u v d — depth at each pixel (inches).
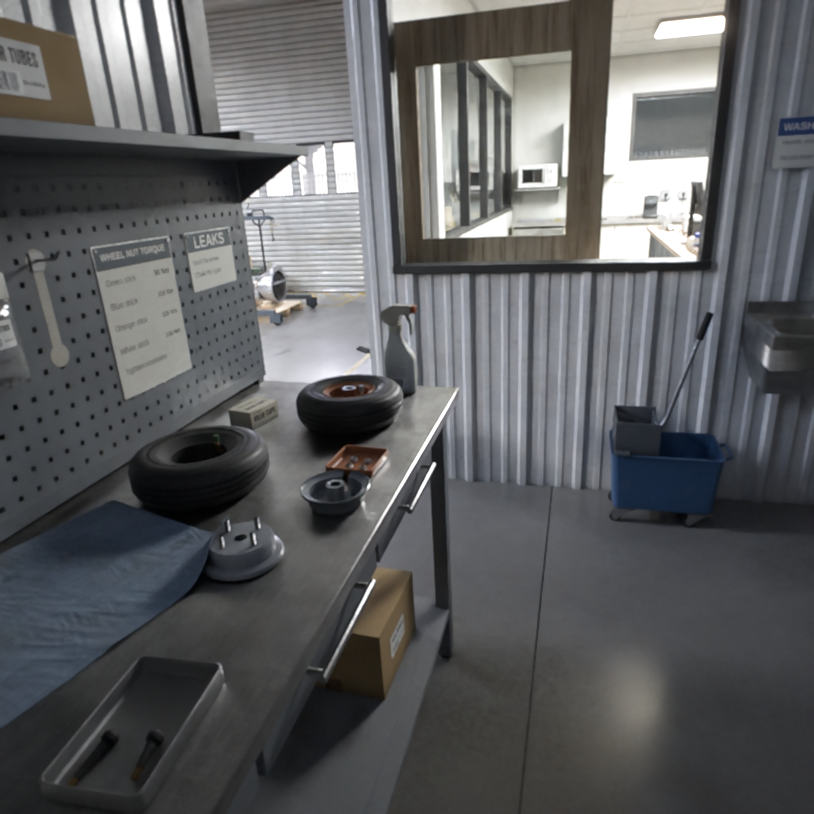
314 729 58.69
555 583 90.42
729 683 71.33
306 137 326.22
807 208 91.68
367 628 60.15
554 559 96.08
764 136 90.34
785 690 69.99
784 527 101.32
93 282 46.06
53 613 33.47
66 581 36.21
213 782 23.47
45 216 41.70
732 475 109.35
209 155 52.96
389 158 104.57
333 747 56.70
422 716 69.09
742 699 69.11
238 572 35.54
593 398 110.83
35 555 39.09
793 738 64.10
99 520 42.94
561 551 98.03
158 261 52.96
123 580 36.06
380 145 104.67
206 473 42.56
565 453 115.89
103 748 24.51
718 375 103.99
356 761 55.20
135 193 49.98
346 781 53.40
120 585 35.61
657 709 68.40
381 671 60.23
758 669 73.10
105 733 24.87
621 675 73.28
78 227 44.47
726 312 100.24
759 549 95.87
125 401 49.89
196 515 43.05
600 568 93.31
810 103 87.80
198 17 59.23
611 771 61.60
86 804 22.60
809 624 79.78
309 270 351.96
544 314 107.52
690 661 74.81
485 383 114.75
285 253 351.97
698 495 99.08
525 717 68.27
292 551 38.17
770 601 84.35
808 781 59.57
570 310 106.42
